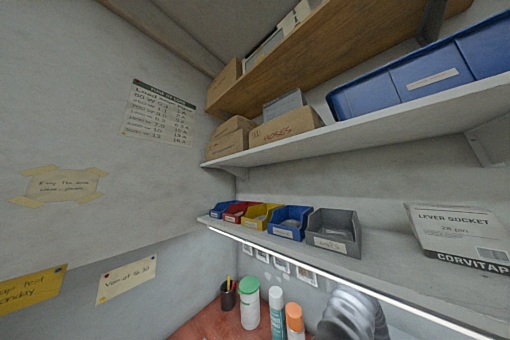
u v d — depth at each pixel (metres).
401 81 0.221
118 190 0.414
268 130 0.397
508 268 0.173
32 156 0.315
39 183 0.314
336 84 0.489
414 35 0.363
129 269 0.394
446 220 0.211
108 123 0.430
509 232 0.237
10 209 0.282
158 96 0.570
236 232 0.384
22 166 0.303
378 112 0.206
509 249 0.174
